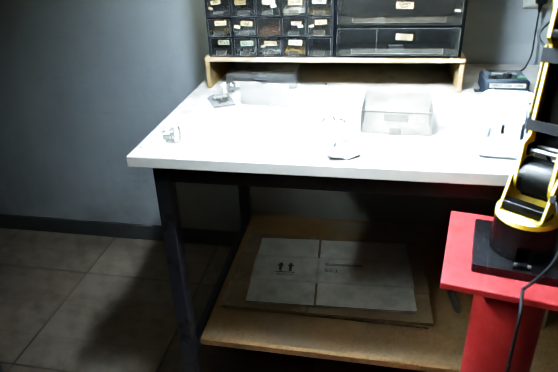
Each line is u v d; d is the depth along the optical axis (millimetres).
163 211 1157
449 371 1250
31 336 1679
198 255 2037
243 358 1554
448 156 1003
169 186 1124
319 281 1525
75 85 1903
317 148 1066
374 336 1353
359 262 1597
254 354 1566
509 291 768
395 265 1575
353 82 1459
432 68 1546
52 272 1983
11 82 1953
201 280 1897
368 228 1810
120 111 1914
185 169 1060
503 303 835
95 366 1554
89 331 1688
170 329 1678
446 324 1380
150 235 2137
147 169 2006
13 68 1924
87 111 1943
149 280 1911
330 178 1043
